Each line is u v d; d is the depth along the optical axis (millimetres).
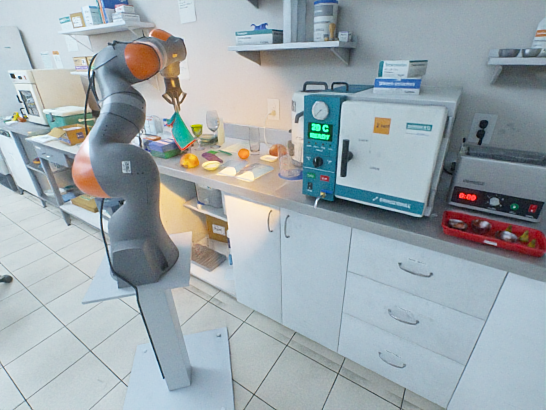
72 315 1744
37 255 2298
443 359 1055
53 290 1939
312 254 1211
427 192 872
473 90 1185
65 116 2208
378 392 1308
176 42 1265
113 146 838
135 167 833
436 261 923
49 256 2283
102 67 947
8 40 3032
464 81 1190
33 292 1925
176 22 1903
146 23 1958
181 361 1256
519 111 1130
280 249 1309
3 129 2806
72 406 1277
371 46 1330
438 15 1152
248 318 1705
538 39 966
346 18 1340
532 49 910
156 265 959
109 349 1532
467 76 1178
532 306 816
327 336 1365
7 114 3164
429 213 950
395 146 867
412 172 869
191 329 1641
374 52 1333
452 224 911
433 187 911
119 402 1291
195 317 1718
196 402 1275
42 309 1790
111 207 2171
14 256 2291
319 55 1477
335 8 1264
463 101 1219
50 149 2140
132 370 1413
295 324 1465
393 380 1239
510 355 908
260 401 1285
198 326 1659
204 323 1677
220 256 2009
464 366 1017
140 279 924
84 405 1281
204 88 1997
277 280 1405
